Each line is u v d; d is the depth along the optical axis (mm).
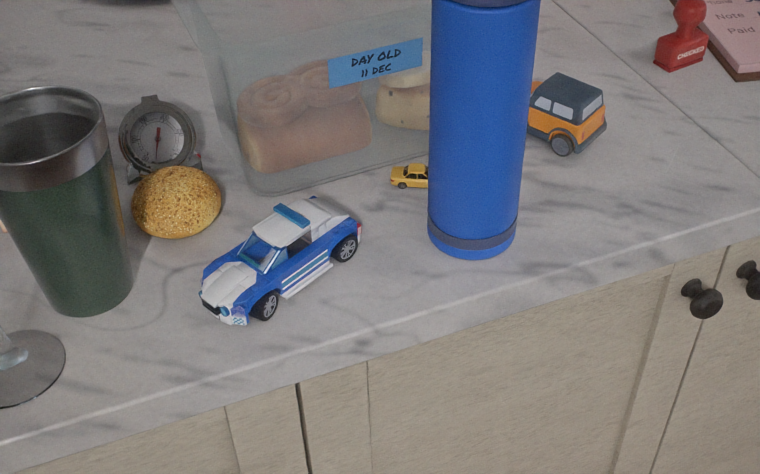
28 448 558
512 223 656
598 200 712
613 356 857
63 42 921
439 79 568
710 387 964
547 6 962
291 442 731
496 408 836
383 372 730
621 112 806
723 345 912
